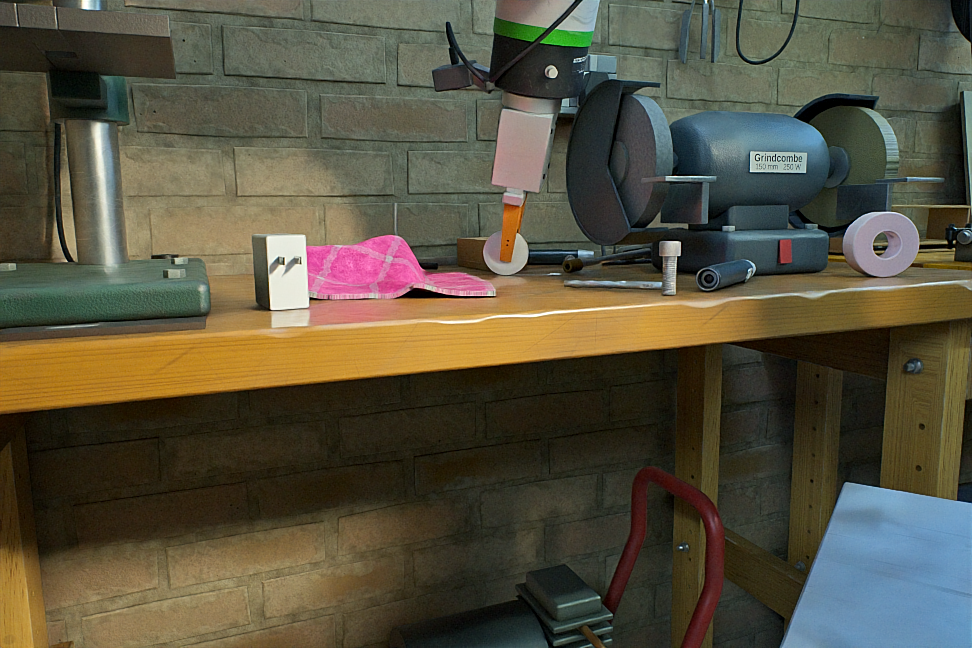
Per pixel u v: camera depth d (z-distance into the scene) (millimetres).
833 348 929
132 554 941
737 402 1283
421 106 1004
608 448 1194
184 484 955
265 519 1000
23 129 835
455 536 1113
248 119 923
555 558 1183
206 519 969
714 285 640
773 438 1328
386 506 1064
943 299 701
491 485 1124
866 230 749
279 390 983
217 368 461
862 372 891
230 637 1002
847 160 877
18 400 422
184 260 718
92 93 648
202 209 918
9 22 491
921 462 788
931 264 926
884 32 1299
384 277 703
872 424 1419
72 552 915
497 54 731
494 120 1045
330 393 1009
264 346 470
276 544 1009
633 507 1002
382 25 970
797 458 1295
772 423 1320
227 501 976
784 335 632
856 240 751
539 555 1174
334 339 486
